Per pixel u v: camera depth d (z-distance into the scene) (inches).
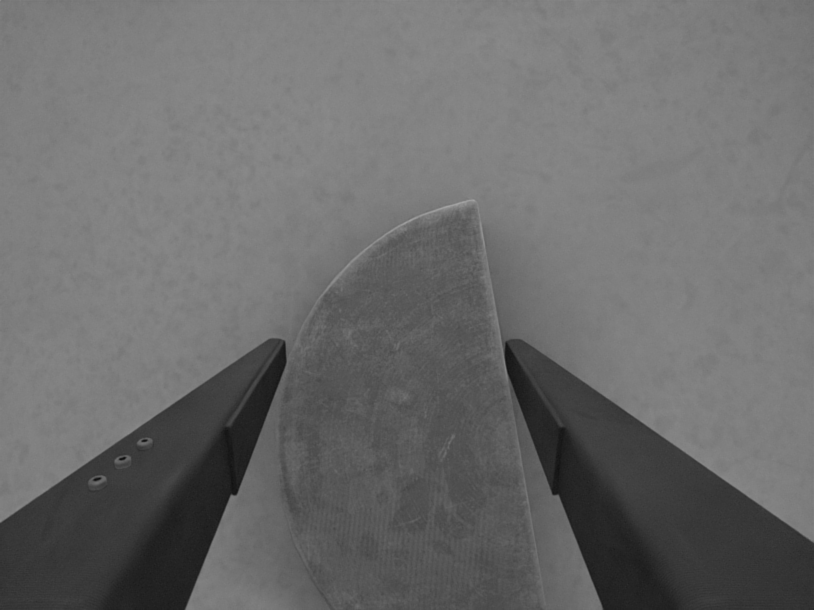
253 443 5.12
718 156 6.89
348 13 7.46
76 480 3.57
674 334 6.73
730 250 6.77
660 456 3.91
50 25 7.80
